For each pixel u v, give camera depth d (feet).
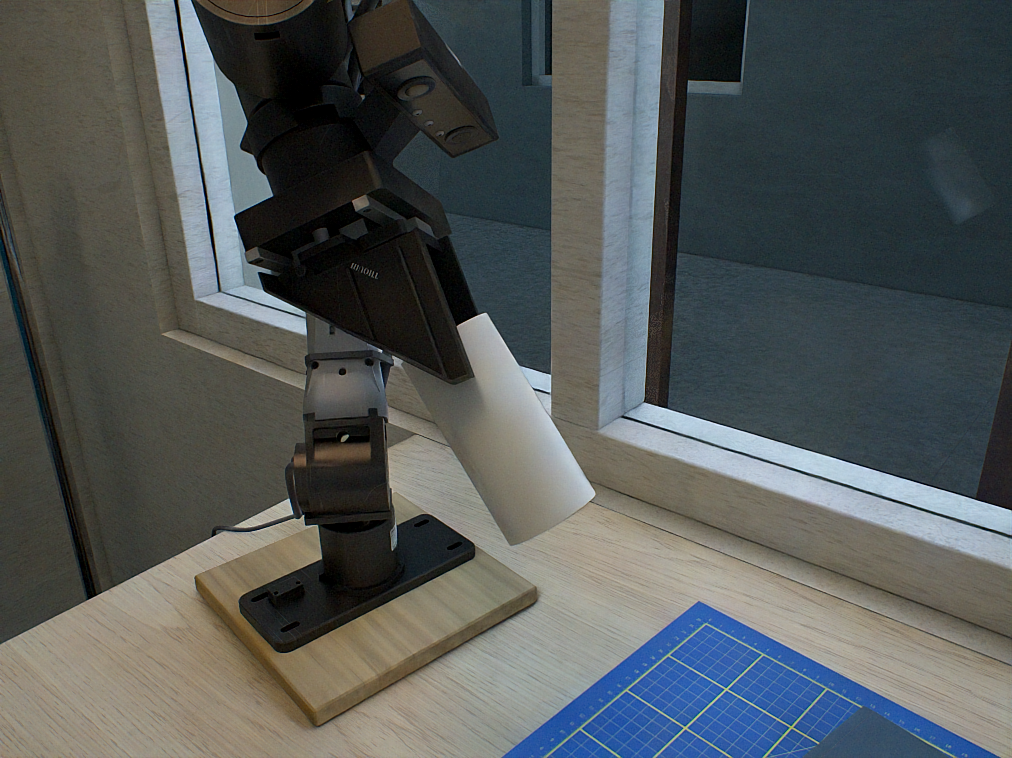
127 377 4.736
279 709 1.974
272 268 1.321
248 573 2.371
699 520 2.653
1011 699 1.963
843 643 2.145
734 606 2.284
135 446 4.958
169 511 4.938
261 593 2.235
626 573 2.426
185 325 4.338
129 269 4.324
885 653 2.109
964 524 2.271
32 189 4.761
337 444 2.059
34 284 5.059
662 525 2.647
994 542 2.194
